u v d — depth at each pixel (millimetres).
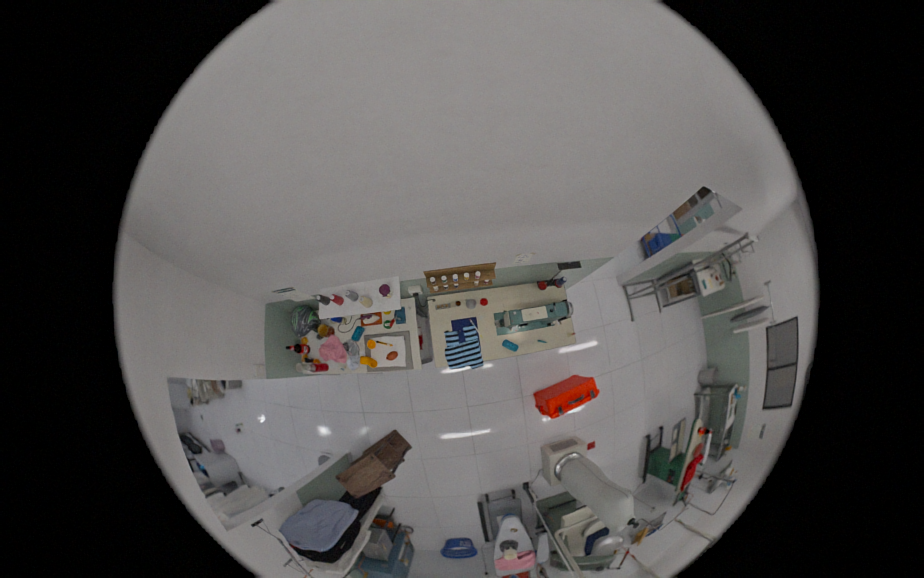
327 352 1539
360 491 1280
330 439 2018
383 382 2257
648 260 1957
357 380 2250
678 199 675
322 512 842
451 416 2175
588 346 2386
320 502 968
